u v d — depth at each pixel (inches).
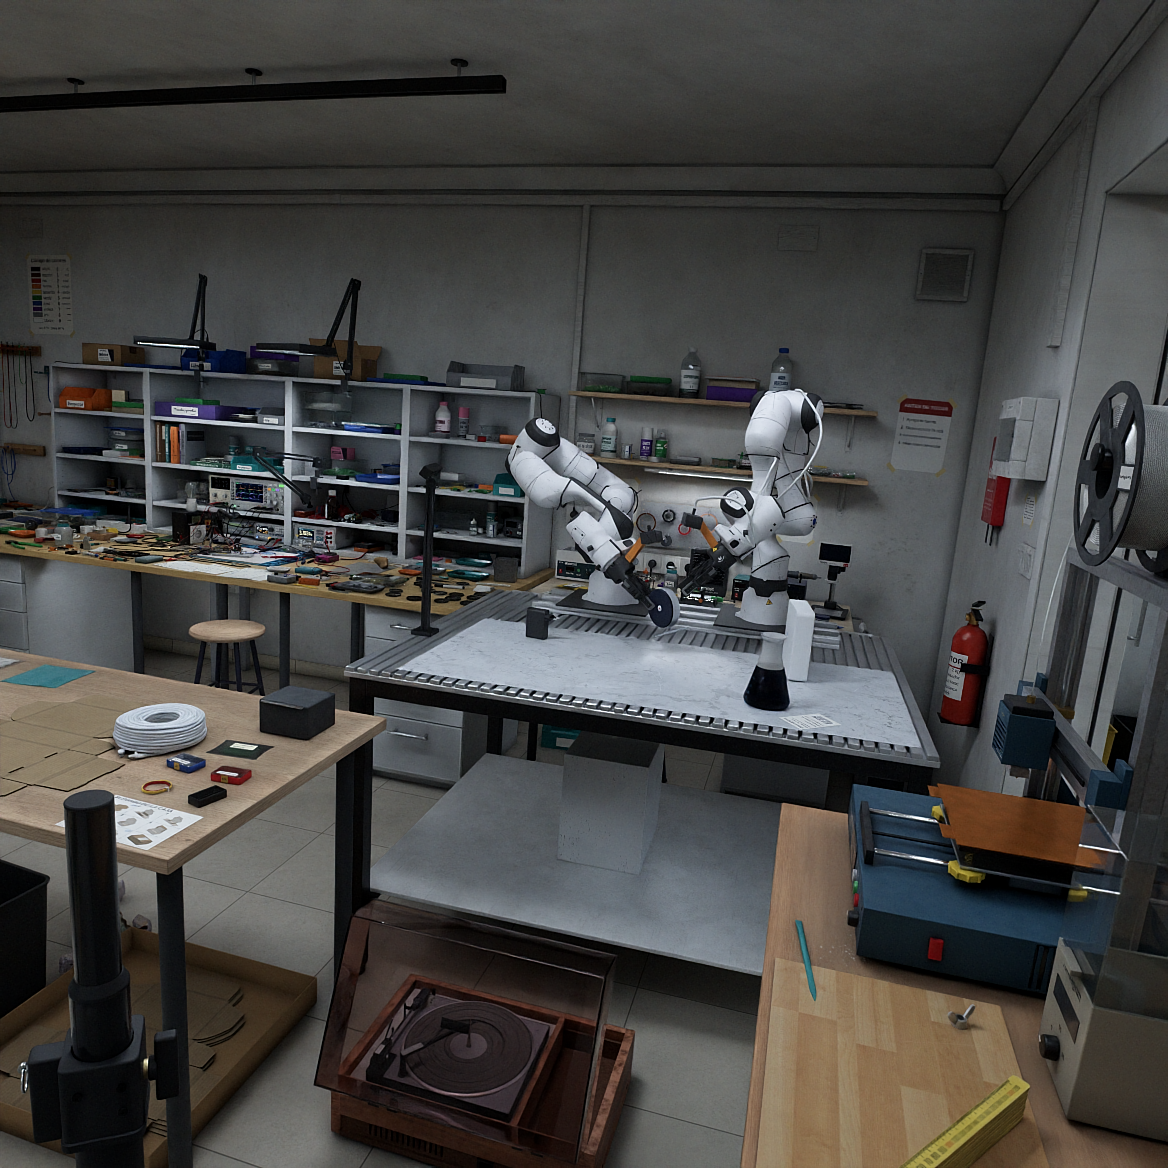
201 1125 66.20
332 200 159.60
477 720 131.39
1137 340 81.75
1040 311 101.77
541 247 151.53
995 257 132.79
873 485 143.46
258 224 165.43
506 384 145.81
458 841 96.56
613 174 144.38
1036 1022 34.31
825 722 73.75
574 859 93.71
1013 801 43.98
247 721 73.70
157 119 135.12
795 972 36.35
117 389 179.52
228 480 161.62
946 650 137.59
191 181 166.41
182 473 172.48
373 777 132.82
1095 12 79.87
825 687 84.23
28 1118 63.39
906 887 38.92
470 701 77.56
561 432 156.33
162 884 54.07
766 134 122.66
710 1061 78.07
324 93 109.49
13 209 180.15
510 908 84.16
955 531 141.23
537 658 86.90
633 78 106.20
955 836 39.54
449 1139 63.80
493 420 158.39
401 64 106.94
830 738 71.44
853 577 146.88
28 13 98.33
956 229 133.58
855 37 90.51
